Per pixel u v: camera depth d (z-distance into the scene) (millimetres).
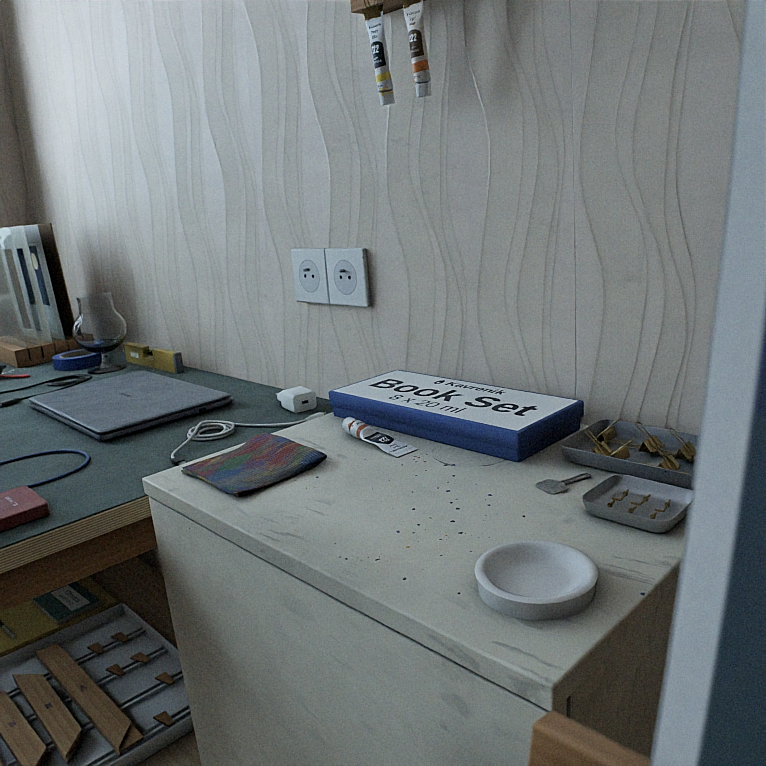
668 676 180
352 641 487
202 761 781
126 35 1298
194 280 1323
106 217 1546
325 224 1009
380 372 999
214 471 680
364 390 831
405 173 875
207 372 1314
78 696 1214
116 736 1111
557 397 744
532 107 725
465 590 452
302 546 529
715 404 170
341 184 965
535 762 232
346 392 829
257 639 596
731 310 166
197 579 658
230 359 1294
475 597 443
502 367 838
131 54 1300
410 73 831
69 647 1403
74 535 700
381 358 991
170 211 1328
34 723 1184
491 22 734
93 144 1510
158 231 1382
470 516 556
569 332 759
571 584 439
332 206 989
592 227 709
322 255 1017
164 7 1182
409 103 843
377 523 557
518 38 716
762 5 158
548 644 390
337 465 688
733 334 166
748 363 164
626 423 692
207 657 689
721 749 170
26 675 1279
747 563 165
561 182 722
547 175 732
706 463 172
